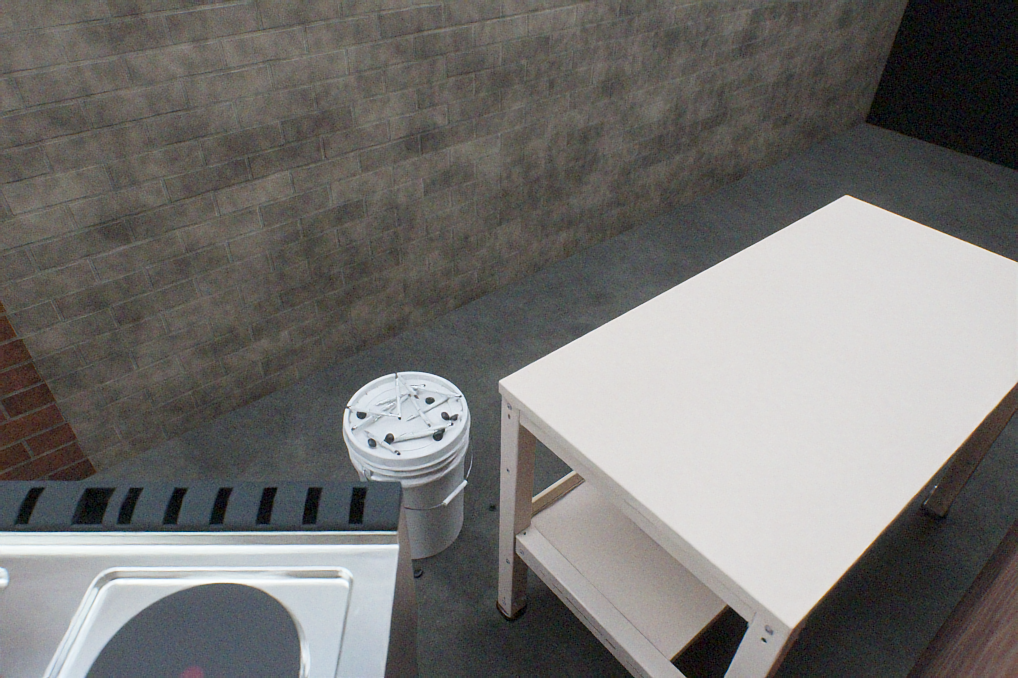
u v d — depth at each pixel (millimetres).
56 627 730
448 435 1585
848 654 1607
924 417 1148
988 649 683
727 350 1281
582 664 1578
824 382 1214
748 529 963
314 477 2000
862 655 1605
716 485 1025
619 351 1272
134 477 1986
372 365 2402
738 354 1272
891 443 1099
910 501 1011
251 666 702
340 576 800
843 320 1364
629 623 1289
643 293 2789
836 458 1072
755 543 945
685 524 968
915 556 1823
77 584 771
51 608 747
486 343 2511
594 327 2601
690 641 1307
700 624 1332
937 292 1451
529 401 1161
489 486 1986
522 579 1582
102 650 711
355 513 881
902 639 1638
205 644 719
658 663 1229
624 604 1363
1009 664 526
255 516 805
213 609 751
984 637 777
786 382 1212
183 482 836
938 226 3296
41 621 735
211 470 2013
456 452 1593
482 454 2083
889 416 1149
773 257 1551
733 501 1001
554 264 2951
